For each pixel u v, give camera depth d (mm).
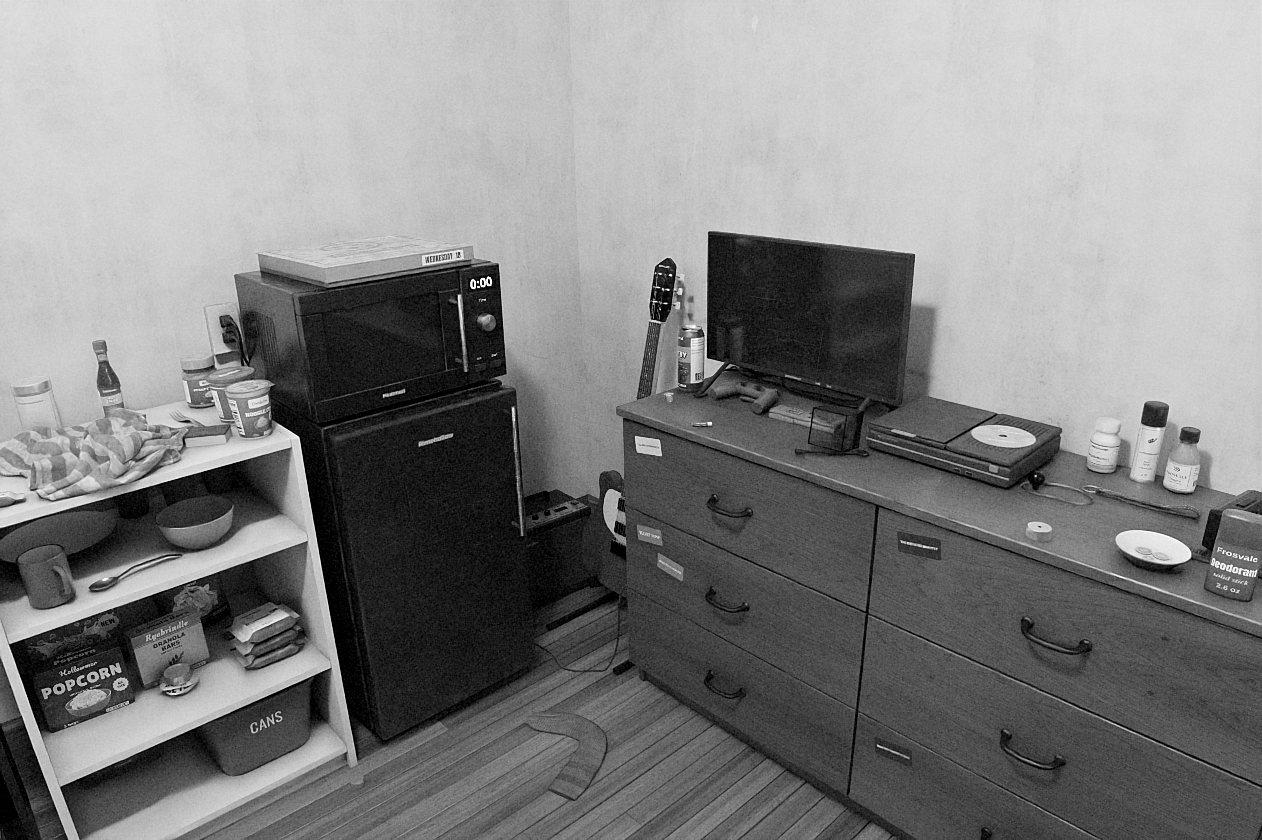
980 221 1721
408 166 2229
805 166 1998
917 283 1863
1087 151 1534
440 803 1877
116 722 1678
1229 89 1342
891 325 1728
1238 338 1427
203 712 1710
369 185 2168
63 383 1790
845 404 1955
